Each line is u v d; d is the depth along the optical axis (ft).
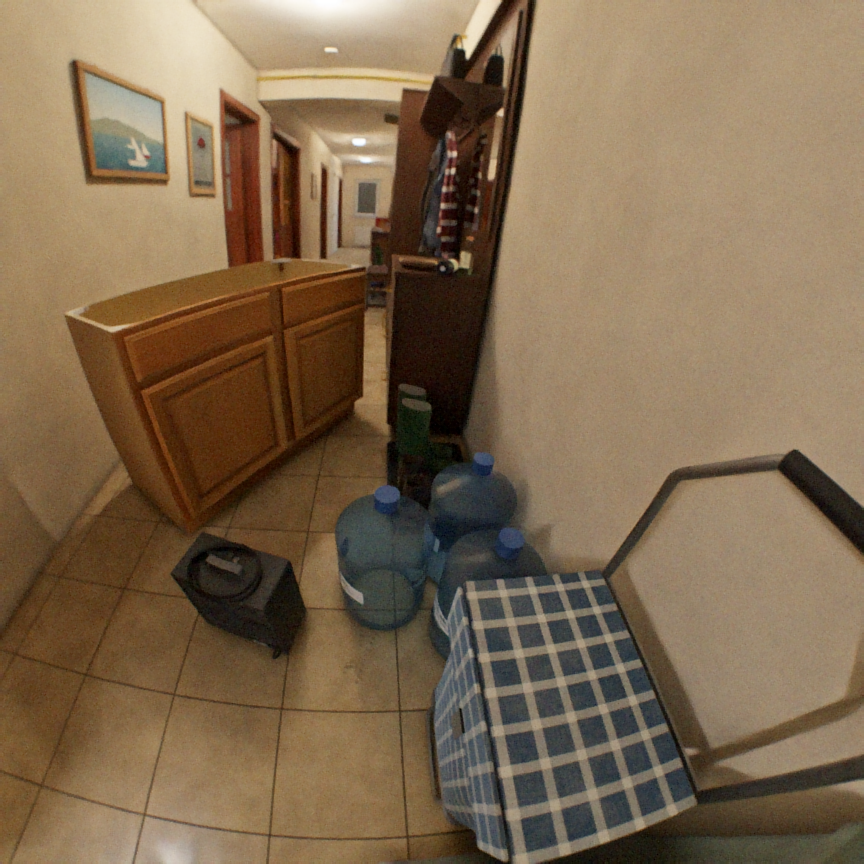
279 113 9.846
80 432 3.947
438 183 5.944
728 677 1.061
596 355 2.308
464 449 6.021
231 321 3.302
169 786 1.841
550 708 1.080
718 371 1.289
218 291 4.809
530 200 3.208
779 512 0.972
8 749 1.590
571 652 1.265
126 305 3.596
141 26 2.912
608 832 0.705
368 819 1.933
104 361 2.730
